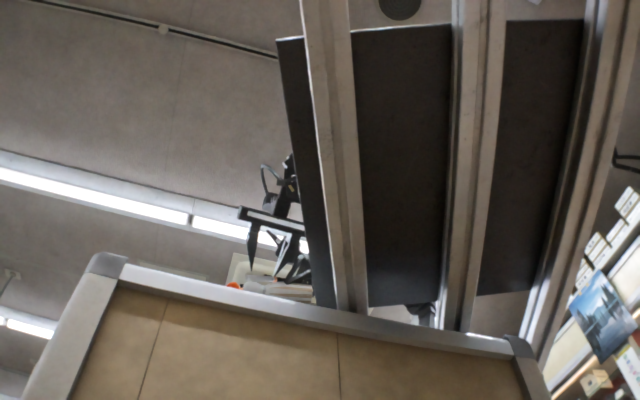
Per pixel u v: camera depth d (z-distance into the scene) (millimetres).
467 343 572
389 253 575
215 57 1959
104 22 1847
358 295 561
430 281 605
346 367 501
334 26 377
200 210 2397
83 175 2276
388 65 437
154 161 2256
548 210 539
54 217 2452
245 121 2141
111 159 2244
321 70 399
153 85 2025
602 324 2092
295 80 445
